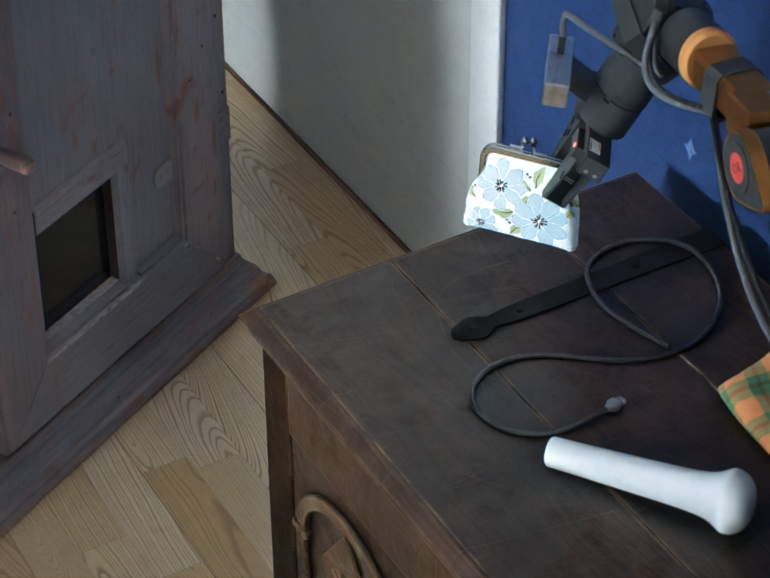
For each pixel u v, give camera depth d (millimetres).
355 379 2108
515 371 2117
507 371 2117
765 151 1761
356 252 3155
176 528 2684
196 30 2731
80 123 2602
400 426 2050
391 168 3114
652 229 2309
